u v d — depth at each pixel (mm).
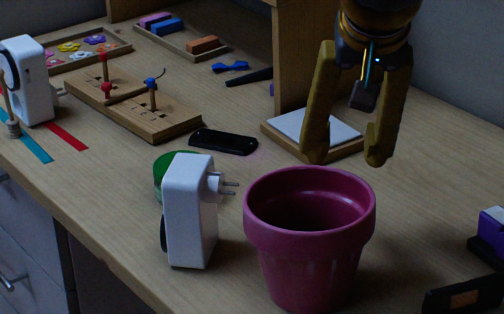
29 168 1354
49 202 1292
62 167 1354
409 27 926
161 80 1587
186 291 1104
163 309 1096
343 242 989
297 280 1022
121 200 1275
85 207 1263
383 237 1184
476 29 1393
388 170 1320
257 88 1550
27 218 1500
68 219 1254
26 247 1557
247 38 1725
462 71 1445
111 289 1524
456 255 1147
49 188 1307
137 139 1417
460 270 1121
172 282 1119
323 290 1033
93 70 1580
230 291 1102
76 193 1294
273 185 1089
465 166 1322
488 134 1397
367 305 1072
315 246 982
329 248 986
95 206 1265
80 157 1377
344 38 925
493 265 1116
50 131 1447
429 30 1473
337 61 950
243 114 1475
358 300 1080
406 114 1458
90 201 1275
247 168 1336
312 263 1003
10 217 1573
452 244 1166
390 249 1162
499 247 1108
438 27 1455
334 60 969
